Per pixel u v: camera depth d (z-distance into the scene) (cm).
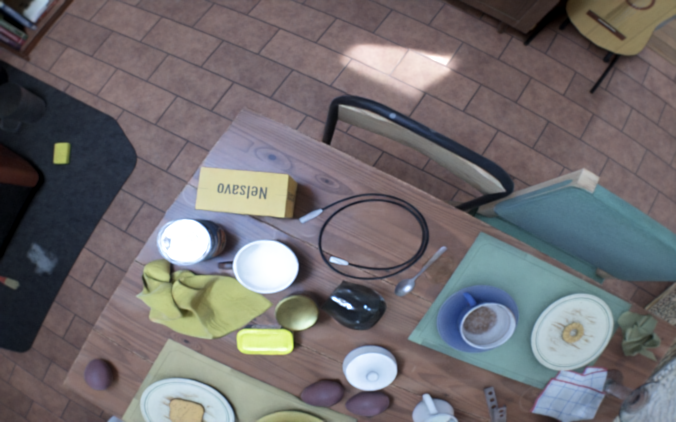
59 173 156.7
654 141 159.9
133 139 157.9
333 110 83.7
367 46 160.1
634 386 81.5
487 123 159.4
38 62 158.9
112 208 156.8
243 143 82.8
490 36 160.8
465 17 161.0
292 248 82.2
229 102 158.8
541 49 160.8
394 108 159.2
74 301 155.3
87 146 157.2
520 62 160.5
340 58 159.8
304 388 81.1
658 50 161.8
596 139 159.6
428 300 82.1
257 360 81.2
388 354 76.3
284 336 76.6
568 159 159.1
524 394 81.3
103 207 156.4
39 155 156.9
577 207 71.9
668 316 132.8
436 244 82.4
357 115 81.9
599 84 159.2
